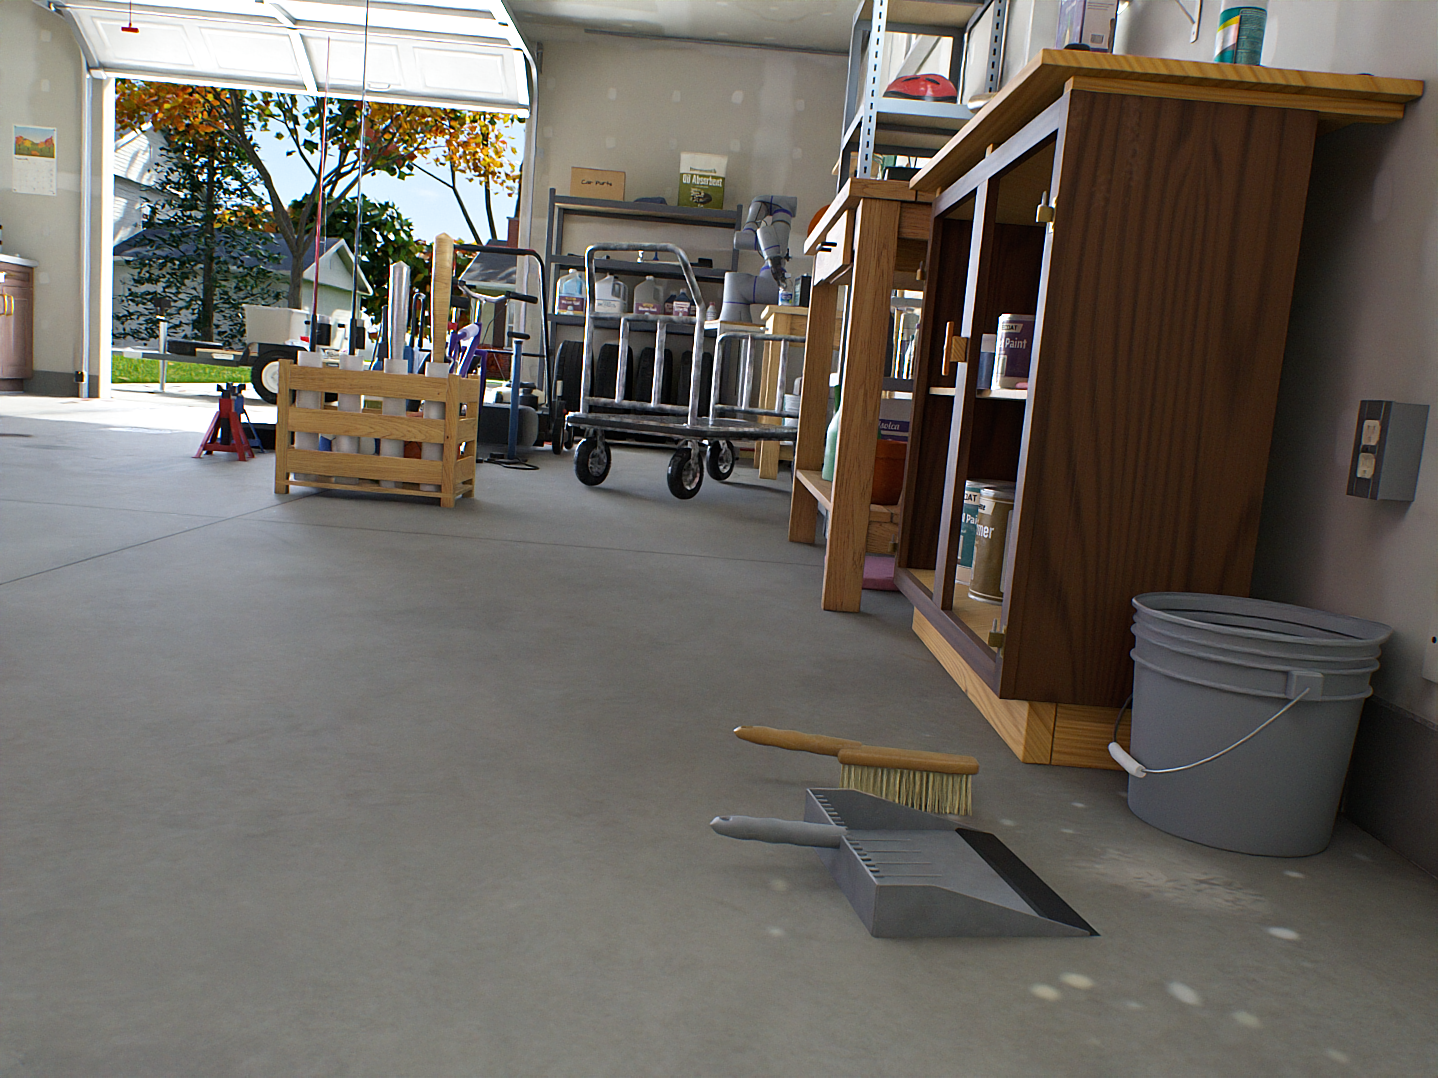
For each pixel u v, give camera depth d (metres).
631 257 8.069
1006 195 2.053
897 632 2.422
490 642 2.040
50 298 8.072
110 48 7.687
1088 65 1.447
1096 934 1.096
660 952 0.994
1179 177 1.490
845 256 2.644
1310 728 1.305
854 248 2.603
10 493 3.329
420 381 3.784
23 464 4.035
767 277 6.919
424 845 1.171
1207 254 1.503
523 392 6.647
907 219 2.501
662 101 7.939
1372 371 1.517
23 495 3.314
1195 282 1.508
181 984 0.885
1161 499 1.543
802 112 7.956
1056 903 1.153
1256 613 1.525
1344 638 1.445
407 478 3.824
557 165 7.986
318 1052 0.814
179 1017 0.842
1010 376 2.015
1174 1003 0.982
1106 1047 0.905
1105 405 1.527
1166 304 1.511
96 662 1.718
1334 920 1.177
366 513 3.535
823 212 6.939
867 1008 0.932
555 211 8.025
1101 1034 0.923
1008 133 1.829
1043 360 1.516
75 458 4.354
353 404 3.815
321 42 7.532
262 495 3.749
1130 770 1.396
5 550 2.499
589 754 1.489
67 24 7.844
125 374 11.854
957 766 1.384
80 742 1.382
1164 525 1.548
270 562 2.614
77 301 8.076
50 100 7.905
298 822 1.202
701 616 2.417
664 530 3.719
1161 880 1.238
